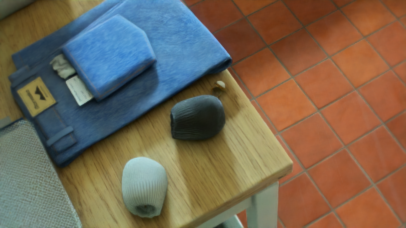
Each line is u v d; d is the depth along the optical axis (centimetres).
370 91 198.7
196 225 92.0
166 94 98.2
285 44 211.7
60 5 113.4
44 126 97.0
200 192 91.7
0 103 103.9
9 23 112.7
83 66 100.3
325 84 202.0
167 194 92.2
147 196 86.6
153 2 106.7
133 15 106.6
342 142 191.2
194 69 99.2
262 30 215.7
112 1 109.9
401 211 177.4
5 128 96.5
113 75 98.7
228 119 97.4
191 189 92.1
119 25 103.6
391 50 205.7
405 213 177.0
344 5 217.7
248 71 207.9
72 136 95.8
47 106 98.5
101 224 90.9
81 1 113.2
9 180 96.2
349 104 197.3
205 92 100.3
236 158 93.8
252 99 202.6
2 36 111.3
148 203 86.9
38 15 112.8
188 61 100.1
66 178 95.3
